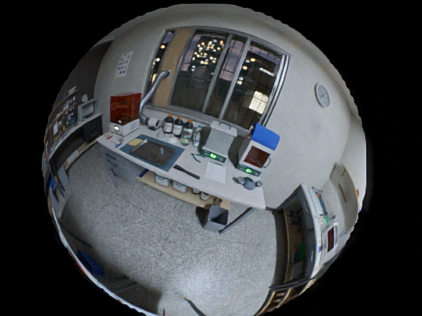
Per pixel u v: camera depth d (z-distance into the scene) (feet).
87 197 2.649
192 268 2.449
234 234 3.866
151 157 2.446
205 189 2.222
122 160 2.549
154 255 2.458
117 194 3.622
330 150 2.370
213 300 1.265
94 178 3.512
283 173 3.755
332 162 2.548
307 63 0.905
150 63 2.494
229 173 2.826
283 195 4.391
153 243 2.801
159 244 2.852
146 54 2.070
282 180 3.947
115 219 2.817
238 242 3.589
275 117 2.752
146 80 2.968
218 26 1.124
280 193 4.362
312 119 2.227
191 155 2.964
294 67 1.428
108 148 2.482
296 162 3.328
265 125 3.046
